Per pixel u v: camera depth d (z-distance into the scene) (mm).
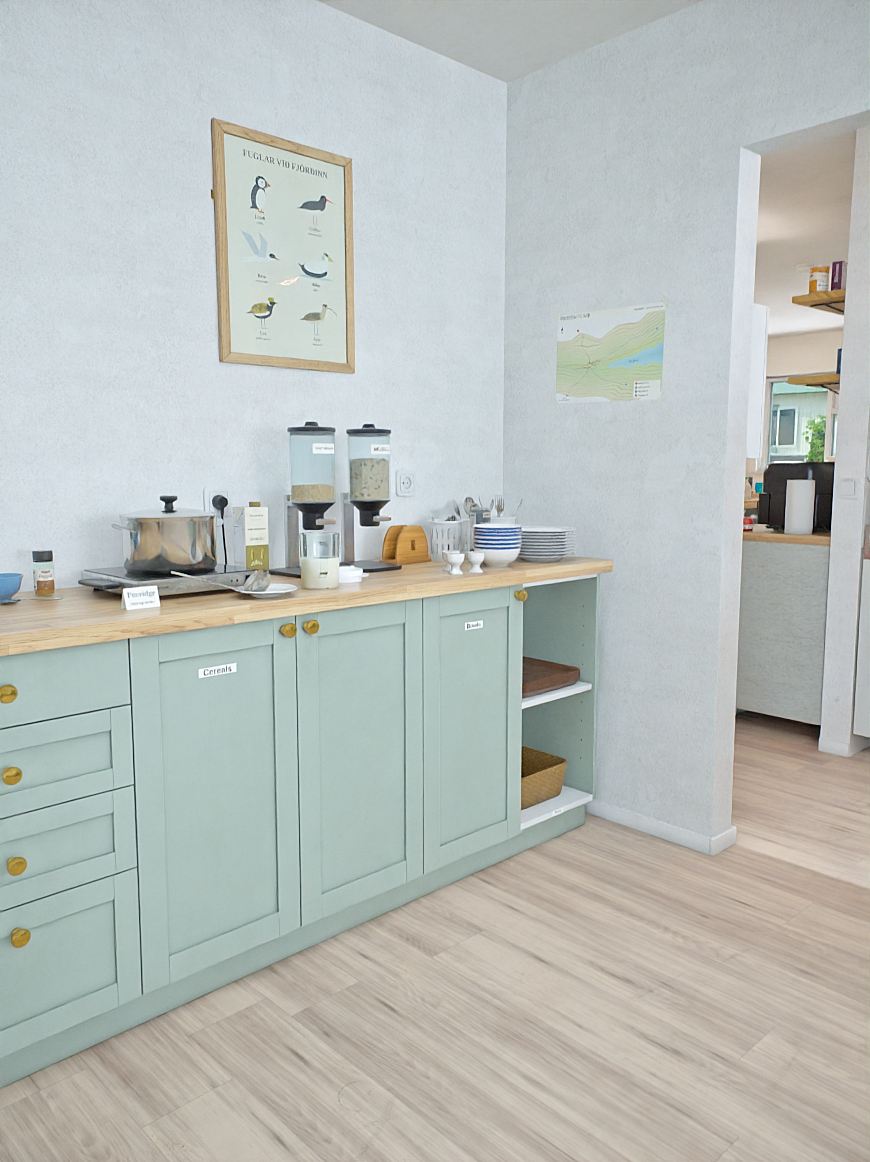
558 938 2314
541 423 3150
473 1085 1774
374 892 2325
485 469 3236
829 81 2367
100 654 1766
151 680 1845
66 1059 1860
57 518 2213
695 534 2754
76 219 2183
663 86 2707
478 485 3219
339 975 2150
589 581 2919
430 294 2980
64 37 2131
